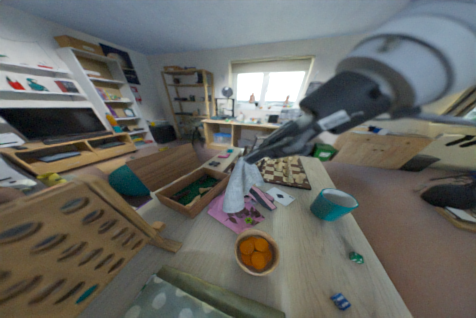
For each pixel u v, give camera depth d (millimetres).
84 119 1664
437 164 1989
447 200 1157
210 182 477
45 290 128
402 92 99
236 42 1766
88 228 140
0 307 97
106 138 2176
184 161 431
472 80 84
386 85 101
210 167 603
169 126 2754
